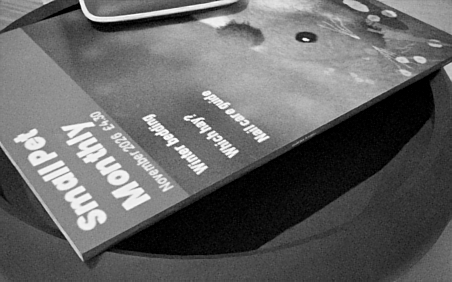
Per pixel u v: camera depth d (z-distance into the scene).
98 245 0.224
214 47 0.340
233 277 0.224
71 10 0.409
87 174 0.256
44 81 0.313
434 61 0.327
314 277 0.230
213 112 0.290
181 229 0.301
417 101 0.359
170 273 0.224
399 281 0.294
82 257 0.222
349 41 0.344
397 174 0.321
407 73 0.317
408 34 0.351
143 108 0.293
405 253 0.247
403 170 0.321
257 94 0.302
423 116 0.347
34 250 0.235
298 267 0.228
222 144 0.271
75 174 0.256
